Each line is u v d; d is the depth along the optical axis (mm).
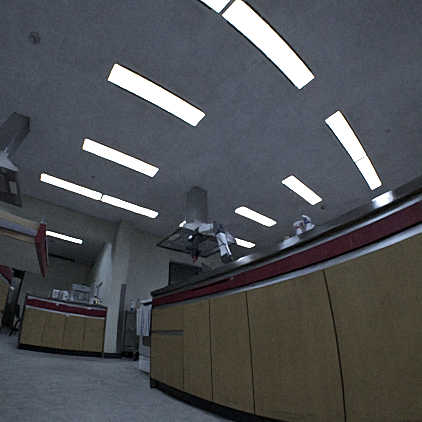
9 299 5729
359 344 565
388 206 635
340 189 3565
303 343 726
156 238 4905
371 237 652
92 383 1409
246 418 815
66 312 2871
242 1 1222
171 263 4831
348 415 481
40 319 2545
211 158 2885
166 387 1402
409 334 453
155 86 1916
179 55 1643
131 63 1660
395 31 1218
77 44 1391
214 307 1205
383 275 582
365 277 630
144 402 1129
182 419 892
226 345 1033
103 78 1750
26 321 2391
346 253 801
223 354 1027
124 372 2022
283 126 2412
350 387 524
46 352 2414
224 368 986
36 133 2179
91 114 2102
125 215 4117
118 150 2640
